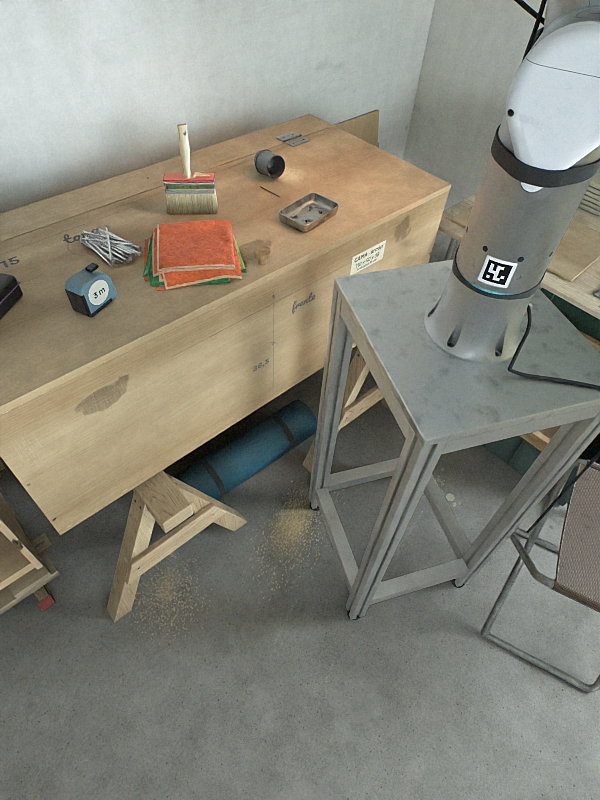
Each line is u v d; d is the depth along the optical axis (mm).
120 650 1268
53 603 1264
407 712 1208
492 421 709
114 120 1220
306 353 1216
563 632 1340
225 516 1373
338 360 1023
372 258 1156
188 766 1124
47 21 1017
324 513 1381
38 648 1263
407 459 763
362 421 1764
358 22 1527
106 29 1094
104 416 877
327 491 1425
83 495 969
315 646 1293
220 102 1380
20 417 756
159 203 1083
